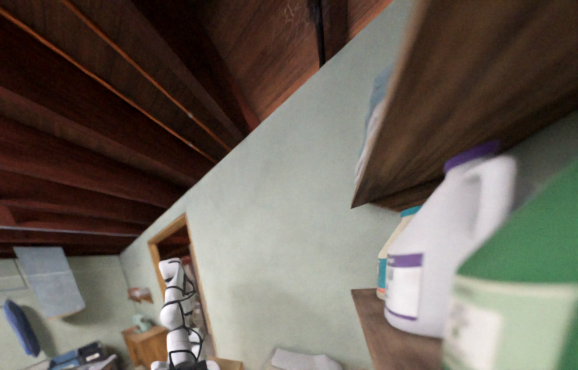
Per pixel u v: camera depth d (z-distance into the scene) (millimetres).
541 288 98
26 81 457
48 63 493
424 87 136
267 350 1045
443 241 210
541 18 103
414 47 105
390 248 290
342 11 411
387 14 421
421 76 126
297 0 506
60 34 480
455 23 97
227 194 908
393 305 279
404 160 263
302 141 615
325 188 609
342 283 660
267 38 578
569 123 225
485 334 125
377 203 471
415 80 128
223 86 610
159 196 1213
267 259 857
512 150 298
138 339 1870
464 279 141
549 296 96
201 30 513
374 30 440
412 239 239
